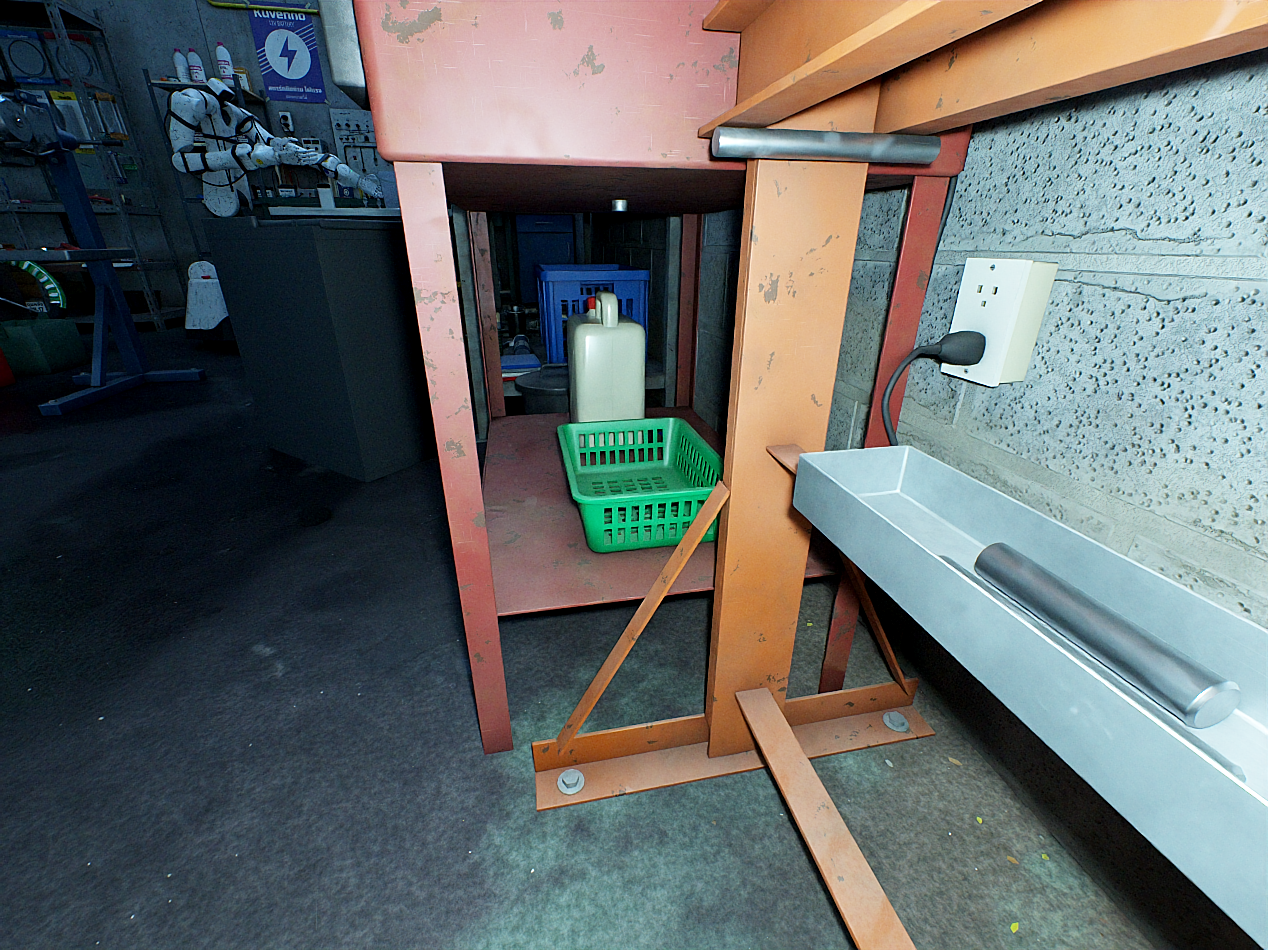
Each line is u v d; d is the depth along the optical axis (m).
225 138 2.826
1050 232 0.514
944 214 0.559
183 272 4.381
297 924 0.489
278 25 3.910
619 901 0.507
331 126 4.204
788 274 0.429
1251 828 0.143
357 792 0.606
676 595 0.945
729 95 0.418
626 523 0.670
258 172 3.867
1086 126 0.475
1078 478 0.506
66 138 2.026
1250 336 0.378
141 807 0.590
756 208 0.404
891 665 0.666
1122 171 0.450
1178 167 0.412
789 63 0.325
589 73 0.394
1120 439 0.467
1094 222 0.474
